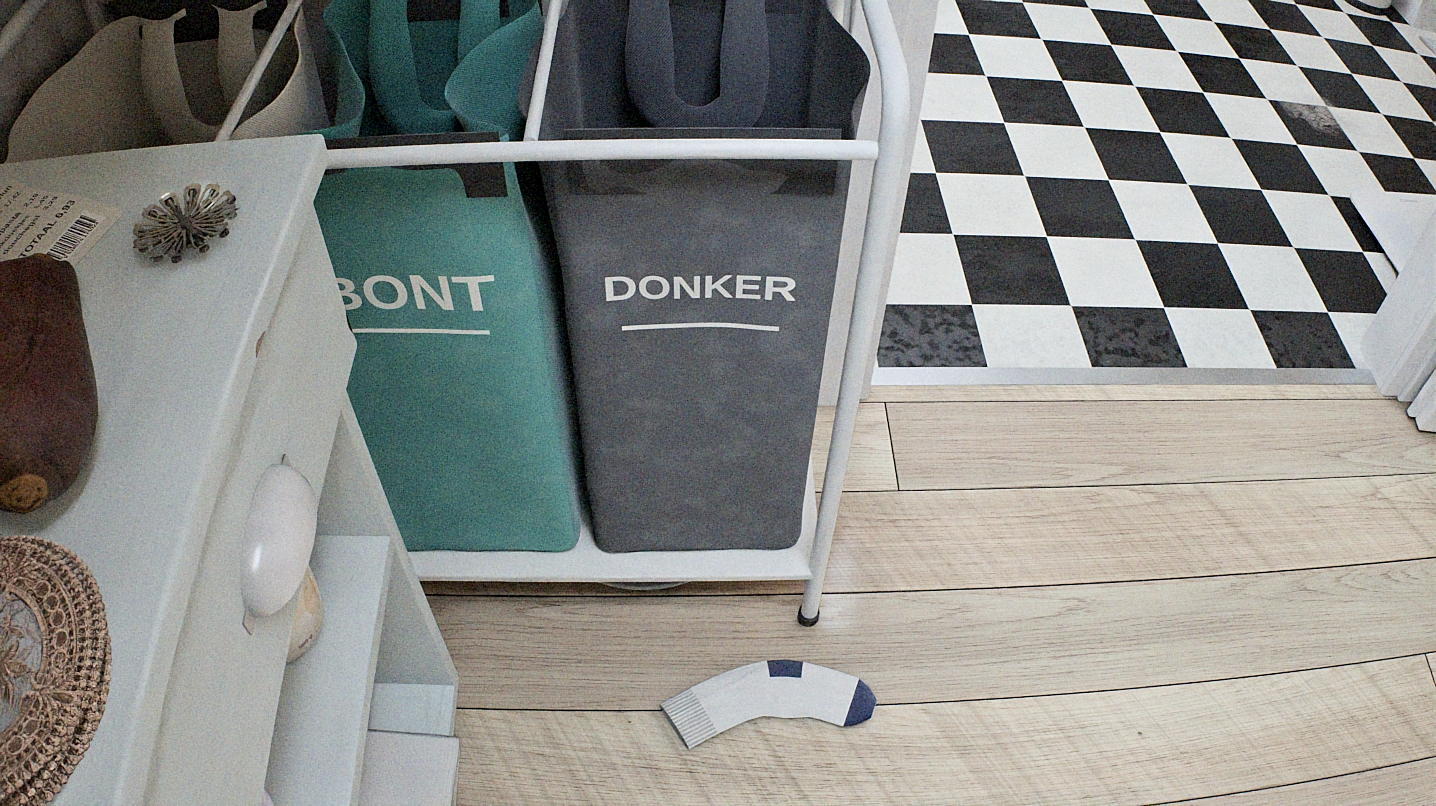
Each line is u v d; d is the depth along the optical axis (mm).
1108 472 1347
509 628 1193
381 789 944
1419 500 1317
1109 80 1958
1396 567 1247
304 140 565
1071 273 1590
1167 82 1969
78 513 402
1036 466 1352
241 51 893
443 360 886
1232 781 1068
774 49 958
